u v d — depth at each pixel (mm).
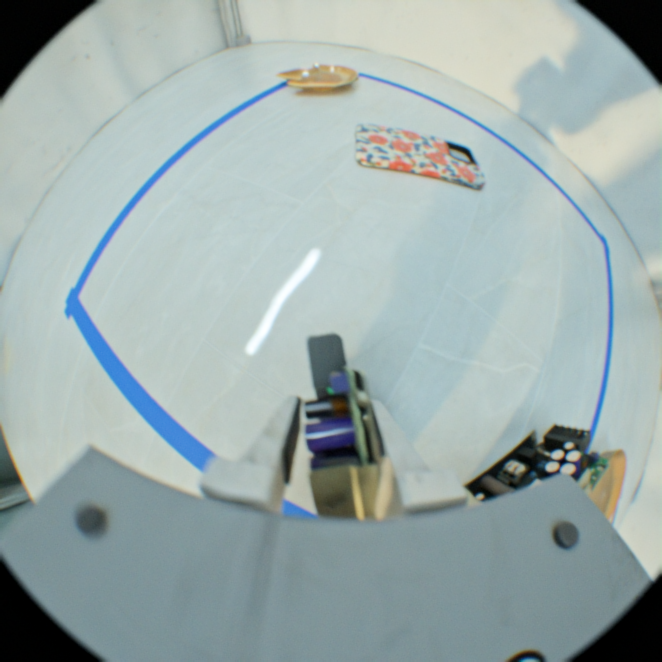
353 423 83
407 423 145
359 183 178
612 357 165
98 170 184
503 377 153
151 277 154
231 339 149
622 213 222
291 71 208
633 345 174
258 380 145
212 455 133
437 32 173
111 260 156
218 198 170
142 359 142
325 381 94
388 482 55
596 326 171
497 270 170
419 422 145
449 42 185
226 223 165
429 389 149
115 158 188
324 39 283
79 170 188
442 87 250
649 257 204
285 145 186
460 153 200
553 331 164
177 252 159
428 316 159
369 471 63
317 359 96
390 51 270
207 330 149
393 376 150
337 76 219
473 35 138
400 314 158
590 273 185
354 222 170
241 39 273
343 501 63
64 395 126
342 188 176
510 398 150
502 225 181
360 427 67
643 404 156
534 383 154
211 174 176
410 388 149
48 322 138
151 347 144
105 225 163
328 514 61
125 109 232
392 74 246
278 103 205
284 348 150
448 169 176
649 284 222
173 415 137
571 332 166
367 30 228
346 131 194
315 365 95
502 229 180
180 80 247
